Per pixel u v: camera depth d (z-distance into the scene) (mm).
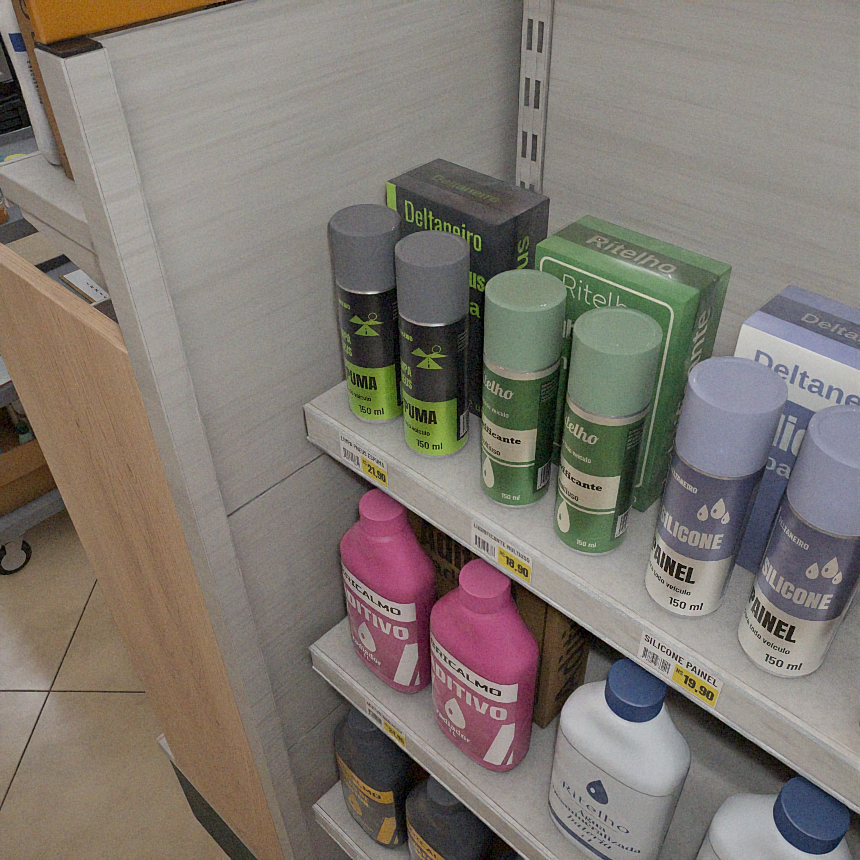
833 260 662
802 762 507
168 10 532
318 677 1033
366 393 691
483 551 642
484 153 829
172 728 1336
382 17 663
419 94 729
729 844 574
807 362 472
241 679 881
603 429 519
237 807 1274
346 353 679
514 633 685
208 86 579
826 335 478
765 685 514
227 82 589
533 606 732
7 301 802
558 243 567
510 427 581
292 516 856
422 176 654
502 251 607
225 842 1556
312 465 844
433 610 731
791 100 626
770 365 490
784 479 522
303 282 726
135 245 569
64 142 533
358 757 935
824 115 615
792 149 643
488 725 741
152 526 832
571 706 652
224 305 673
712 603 544
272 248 684
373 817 988
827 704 504
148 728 1832
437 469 668
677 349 532
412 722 841
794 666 508
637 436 530
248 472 779
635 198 762
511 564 624
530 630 711
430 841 883
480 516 627
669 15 659
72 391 797
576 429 532
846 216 639
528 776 796
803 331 482
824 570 453
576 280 558
